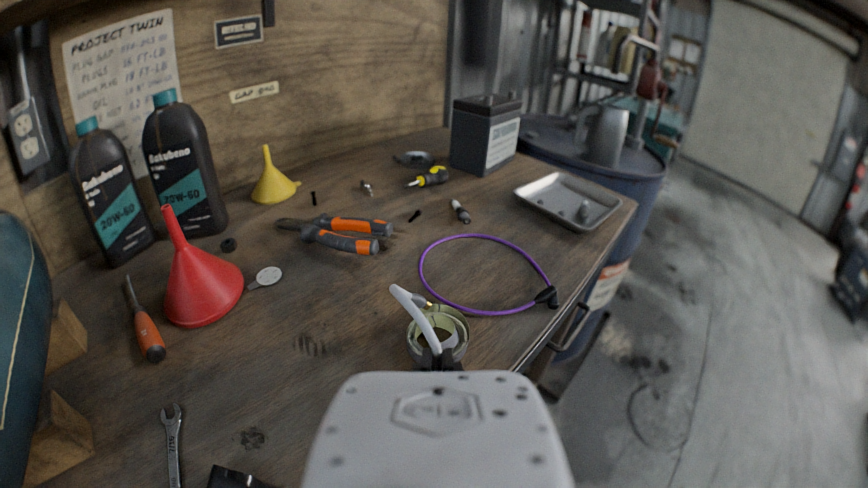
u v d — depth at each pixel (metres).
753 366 1.129
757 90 2.853
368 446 0.095
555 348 0.412
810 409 0.779
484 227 0.485
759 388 1.007
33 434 0.076
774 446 0.719
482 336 0.318
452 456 0.090
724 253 2.039
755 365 1.131
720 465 0.756
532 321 0.336
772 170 3.093
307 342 0.294
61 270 0.302
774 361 1.119
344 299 0.349
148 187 0.413
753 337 1.296
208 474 0.168
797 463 0.583
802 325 1.298
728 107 3.343
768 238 2.330
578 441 0.976
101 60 0.256
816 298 1.512
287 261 0.395
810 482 0.460
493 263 0.416
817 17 1.540
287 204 0.514
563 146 0.903
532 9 1.014
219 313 0.299
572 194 0.595
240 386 0.243
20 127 0.164
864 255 1.124
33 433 0.075
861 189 1.812
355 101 0.674
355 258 0.409
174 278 0.279
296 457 0.200
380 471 0.082
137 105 0.341
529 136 0.932
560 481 0.076
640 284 1.717
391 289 0.258
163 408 0.198
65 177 0.275
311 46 0.534
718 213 2.671
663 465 0.832
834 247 2.343
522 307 0.343
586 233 0.488
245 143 0.531
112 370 0.213
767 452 0.712
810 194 2.631
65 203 0.286
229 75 0.446
